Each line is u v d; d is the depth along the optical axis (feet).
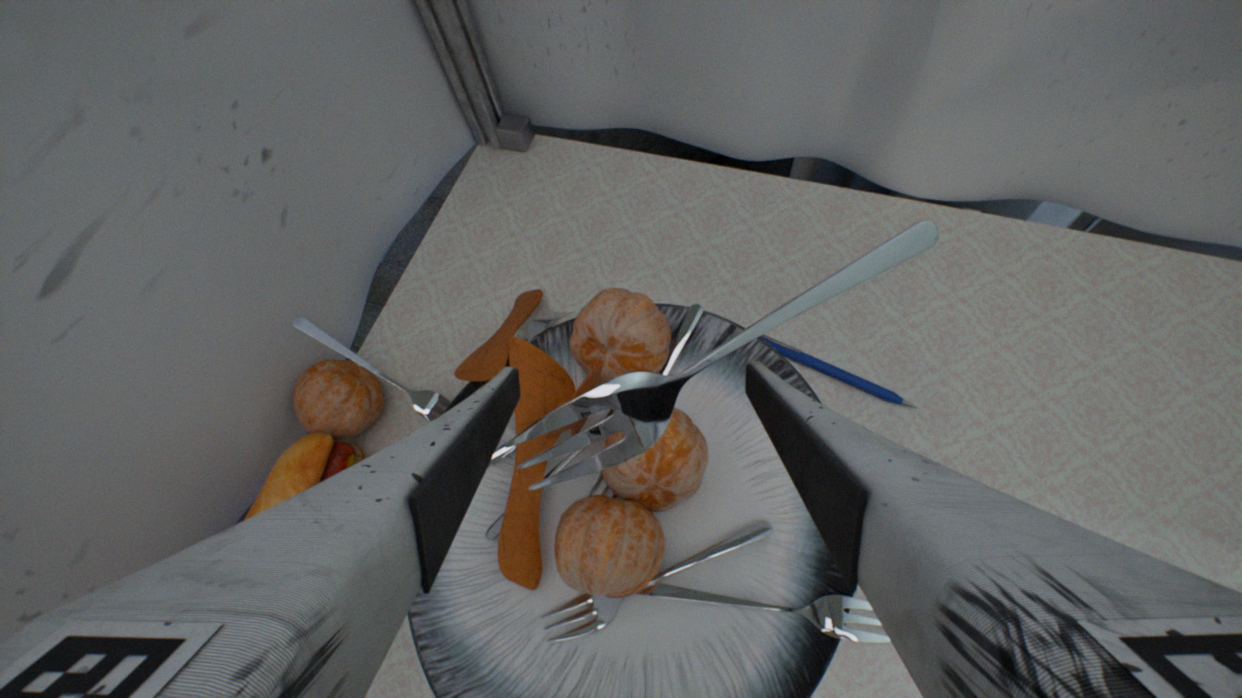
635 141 4.066
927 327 1.438
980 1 1.121
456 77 1.669
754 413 1.201
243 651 0.175
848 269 0.561
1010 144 1.397
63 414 0.968
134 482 1.137
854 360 1.422
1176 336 1.346
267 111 1.235
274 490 1.229
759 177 1.722
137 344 1.042
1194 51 1.099
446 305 1.652
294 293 1.375
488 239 1.743
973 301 1.454
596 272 1.639
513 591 1.126
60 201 0.865
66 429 0.982
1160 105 1.214
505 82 1.801
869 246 1.565
